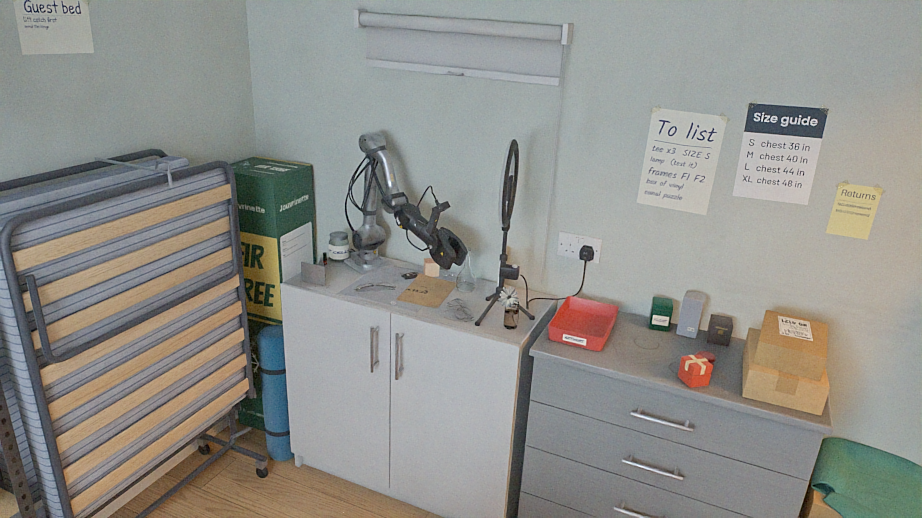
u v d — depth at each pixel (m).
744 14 1.746
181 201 1.858
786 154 1.816
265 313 2.499
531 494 2.095
